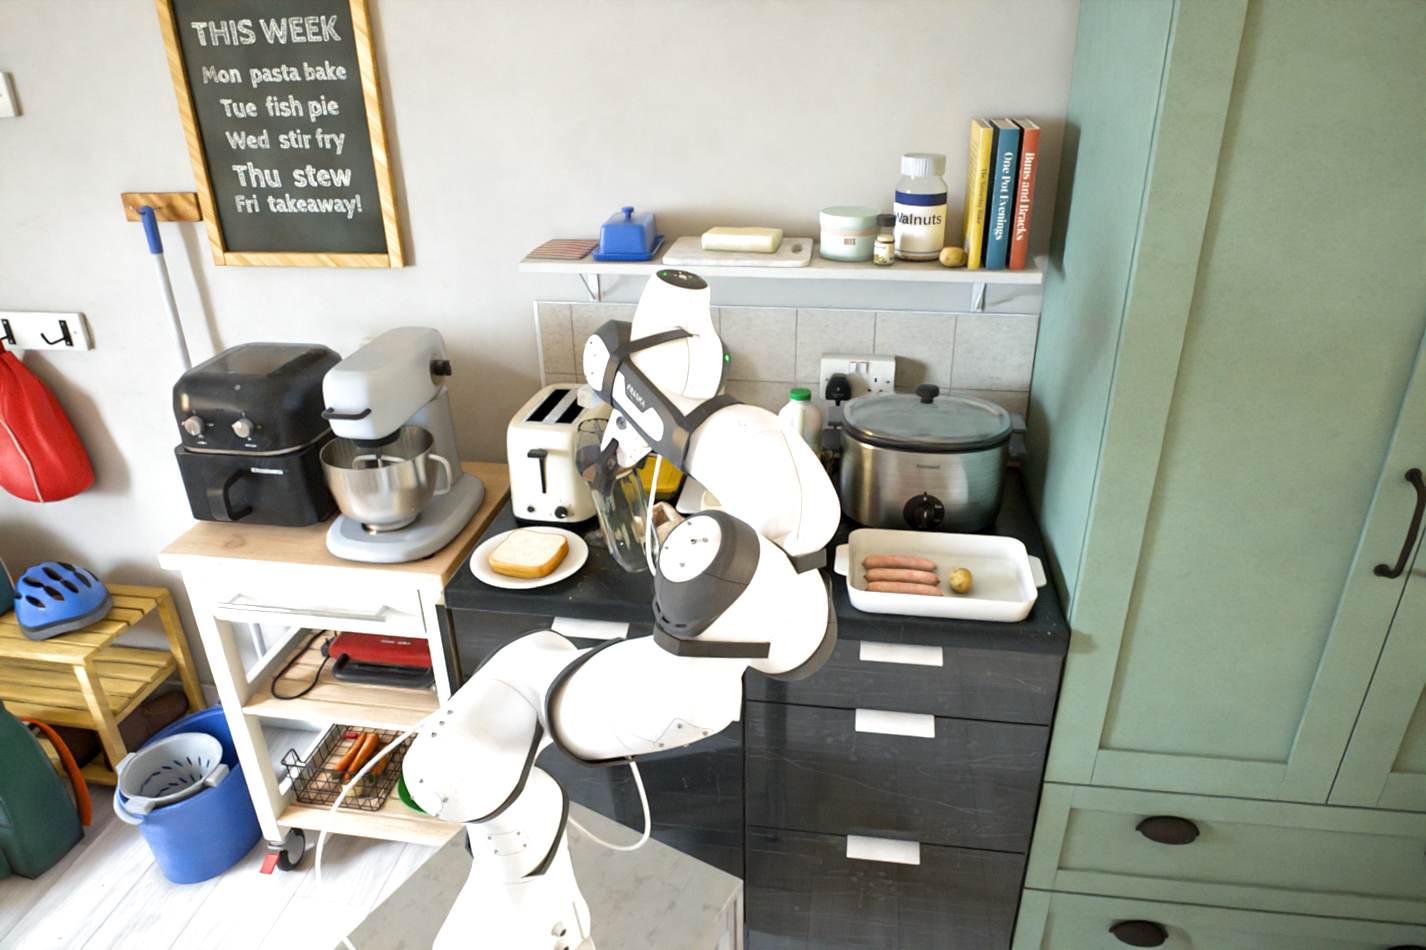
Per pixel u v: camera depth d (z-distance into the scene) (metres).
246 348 1.855
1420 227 1.126
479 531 1.830
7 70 1.926
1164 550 1.364
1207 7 1.058
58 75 1.914
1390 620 1.346
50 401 2.206
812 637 0.912
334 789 2.152
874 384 1.874
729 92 1.728
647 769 1.689
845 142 1.734
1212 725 1.479
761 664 0.913
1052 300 1.703
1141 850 1.611
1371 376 1.211
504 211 1.892
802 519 0.912
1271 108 1.098
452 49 1.772
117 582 2.501
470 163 1.861
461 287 1.978
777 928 1.816
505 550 1.617
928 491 1.635
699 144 1.777
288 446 1.727
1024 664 1.469
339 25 1.776
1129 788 1.554
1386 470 1.253
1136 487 1.321
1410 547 1.247
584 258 1.742
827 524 0.927
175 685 2.613
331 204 1.934
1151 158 1.147
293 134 1.883
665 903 1.209
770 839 1.716
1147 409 1.270
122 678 2.452
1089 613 1.419
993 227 1.585
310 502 1.772
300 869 2.174
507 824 1.016
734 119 1.747
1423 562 1.300
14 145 1.998
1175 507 1.333
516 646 1.064
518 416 1.743
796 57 1.684
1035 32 1.606
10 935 2.010
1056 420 1.619
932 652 1.467
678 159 1.795
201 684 2.605
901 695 1.531
